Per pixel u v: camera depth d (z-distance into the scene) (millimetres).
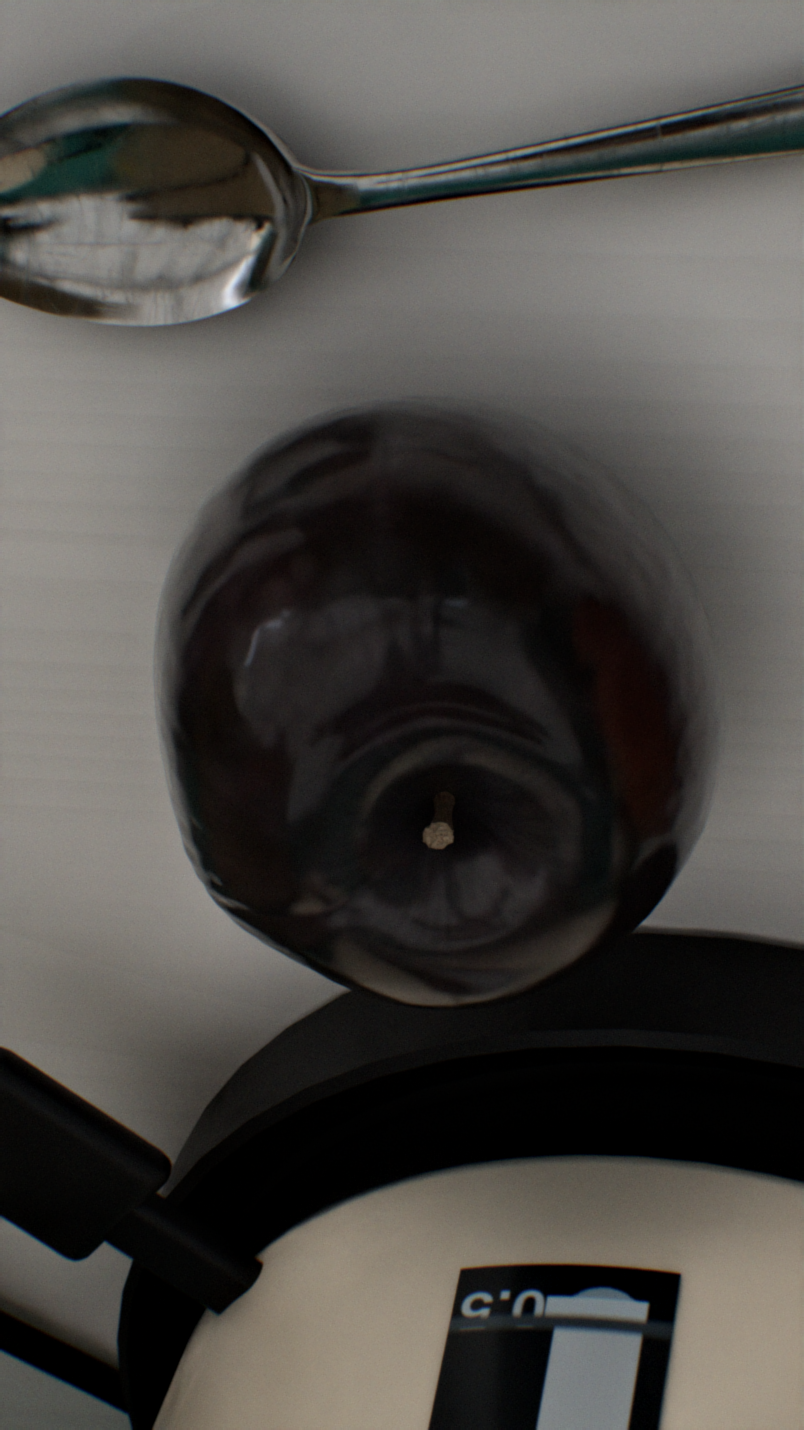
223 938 296
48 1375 364
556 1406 229
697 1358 232
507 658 194
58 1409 369
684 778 209
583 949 212
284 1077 286
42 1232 278
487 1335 239
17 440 257
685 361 231
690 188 220
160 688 214
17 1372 366
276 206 226
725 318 227
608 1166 257
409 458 203
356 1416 239
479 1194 259
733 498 239
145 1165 267
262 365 243
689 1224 247
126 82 218
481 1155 264
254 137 220
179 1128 321
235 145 224
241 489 212
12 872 298
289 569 198
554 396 237
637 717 201
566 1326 237
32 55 228
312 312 238
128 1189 269
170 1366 324
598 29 213
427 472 202
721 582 246
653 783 204
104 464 256
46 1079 266
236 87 225
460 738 196
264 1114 283
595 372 234
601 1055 267
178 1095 317
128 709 277
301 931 206
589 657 198
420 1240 256
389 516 198
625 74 215
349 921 204
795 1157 256
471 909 206
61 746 283
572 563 200
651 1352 232
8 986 311
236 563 204
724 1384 230
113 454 255
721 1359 232
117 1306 349
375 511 199
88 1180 270
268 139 217
